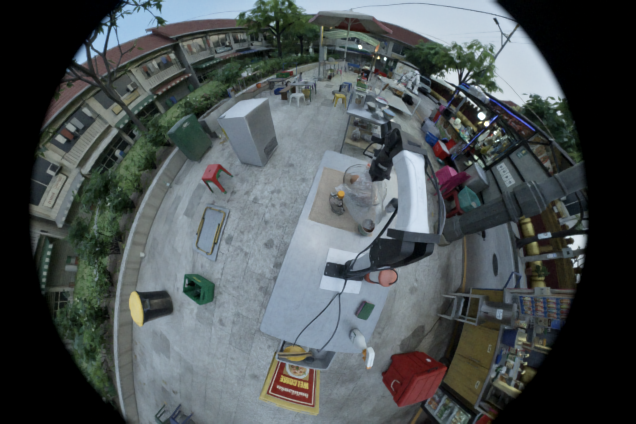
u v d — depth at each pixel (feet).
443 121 5.932
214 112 5.413
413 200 0.571
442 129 6.288
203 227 4.520
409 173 0.604
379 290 1.729
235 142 4.396
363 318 1.471
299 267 1.917
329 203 2.306
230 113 3.310
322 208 2.272
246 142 4.280
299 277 1.857
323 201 2.320
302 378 1.419
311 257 1.977
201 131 5.140
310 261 1.953
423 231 0.534
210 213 4.767
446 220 4.001
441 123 6.265
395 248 0.575
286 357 1.541
